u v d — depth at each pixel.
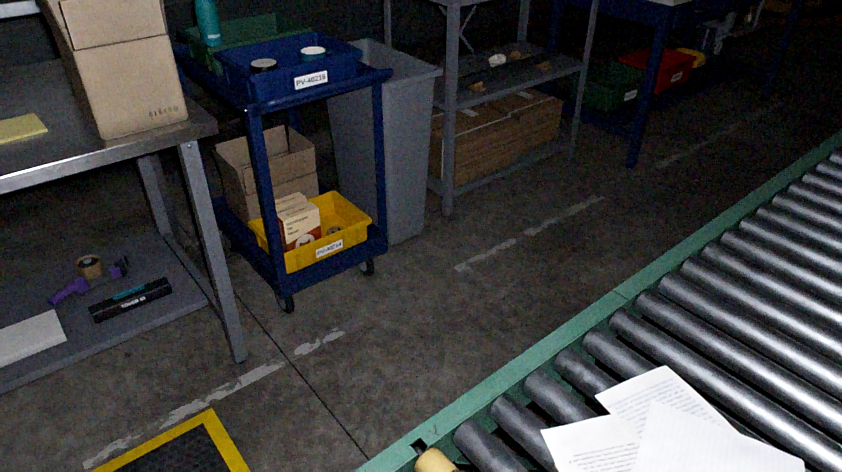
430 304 2.263
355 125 2.394
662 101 3.407
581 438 0.860
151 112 1.442
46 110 1.549
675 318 1.065
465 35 5.106
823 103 3.903
